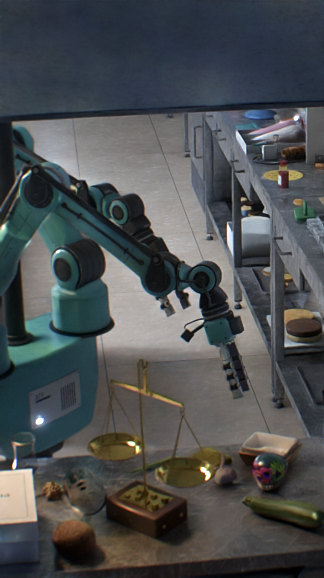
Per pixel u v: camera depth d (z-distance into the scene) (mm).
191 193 8394
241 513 2819
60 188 2792
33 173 2792
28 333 3228
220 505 2851
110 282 6847
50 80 2438
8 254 2903
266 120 6479
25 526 2566
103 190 3144
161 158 9196
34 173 2792
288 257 4950
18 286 3149
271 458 2899
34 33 2405
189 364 5870
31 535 2575
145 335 6179
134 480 2949
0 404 3044
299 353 5471
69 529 2618
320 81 2555
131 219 3086
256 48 2508
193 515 2806
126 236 2804
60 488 2872
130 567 2601
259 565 2664
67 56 2432
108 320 3298
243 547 2684
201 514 2811
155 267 2831
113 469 2996
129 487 2818
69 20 2413
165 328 6265
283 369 5305
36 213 2854
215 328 2852
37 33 2406
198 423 5310
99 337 6144
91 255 3234
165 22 2454
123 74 2466
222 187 7500
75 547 2604
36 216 2910
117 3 2423
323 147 5702
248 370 5818
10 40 2399
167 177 8740
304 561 2684
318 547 2689
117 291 6723
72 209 2848
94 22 2424
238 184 6322
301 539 2719
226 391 5607
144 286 2875
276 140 5755
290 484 2947
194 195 8353
